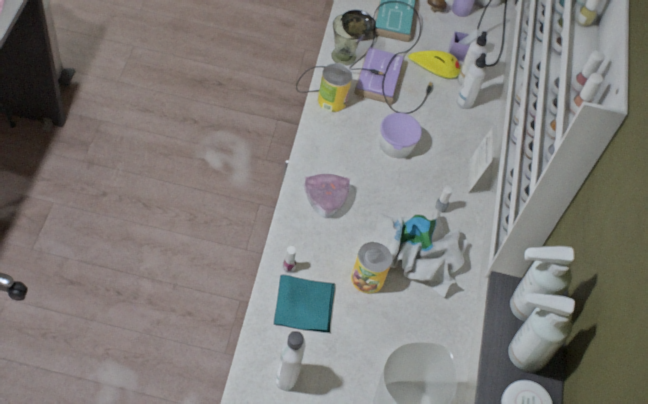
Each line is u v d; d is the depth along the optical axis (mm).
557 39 1653
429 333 1928
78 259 2952
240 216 3110
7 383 2697
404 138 2136
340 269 1992
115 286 2912
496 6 2507
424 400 1842
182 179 3170
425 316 1949
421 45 2397
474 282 2010
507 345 1301
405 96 2292
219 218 3097
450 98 2305
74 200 3075
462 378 1878
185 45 3519
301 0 3725
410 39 2405
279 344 1877
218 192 3156
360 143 2193
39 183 3098
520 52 2013
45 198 3067
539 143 1544
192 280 2954
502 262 1658
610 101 1357
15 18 2503
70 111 3282
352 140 2195
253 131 3321
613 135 1318
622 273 1145
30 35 2855
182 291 2928
